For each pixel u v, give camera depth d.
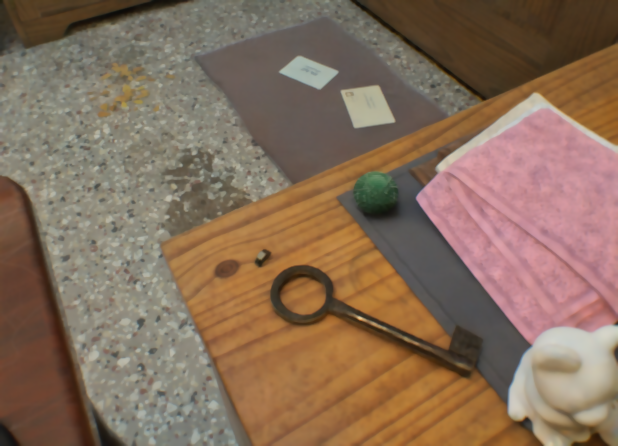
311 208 0.407
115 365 0.941
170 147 1.340
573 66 0.532
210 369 0.934
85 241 1.135
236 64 1.578
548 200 0.344
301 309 0.347
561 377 0.235
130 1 1.747
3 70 1.589
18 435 0.166
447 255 0.373
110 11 1.734
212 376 0.925
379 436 0.291
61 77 1.559
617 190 0.343
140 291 1.047
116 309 1.019
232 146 1.339
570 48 1.143
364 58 1.587
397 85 1.490
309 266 0.361
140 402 0.895
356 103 1.439
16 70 1.588
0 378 0.179
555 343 0.241
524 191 0.351
